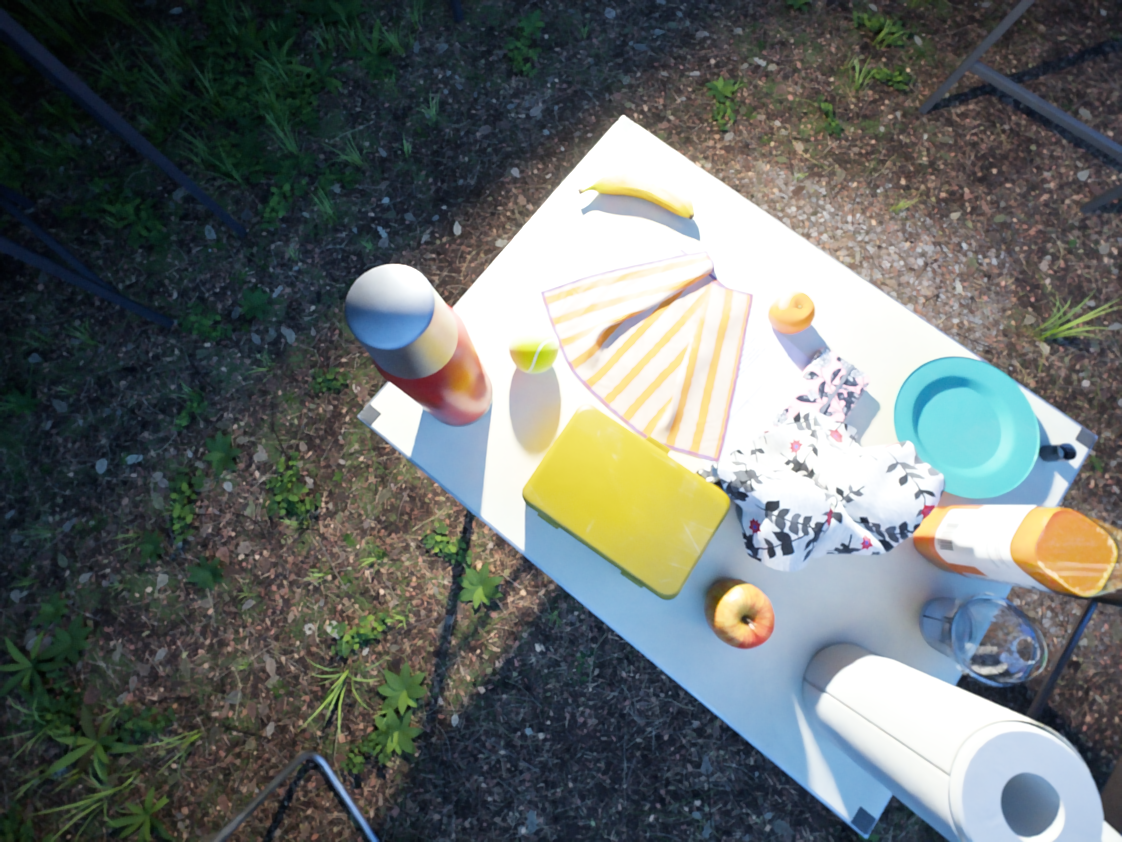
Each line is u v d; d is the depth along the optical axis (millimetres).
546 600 1248
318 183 1470
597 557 597
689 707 1203
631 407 633
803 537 503
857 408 636
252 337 1379
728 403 634
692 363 636
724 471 534
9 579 1250
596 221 685
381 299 349
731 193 695
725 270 672
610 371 641
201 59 1530
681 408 628
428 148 1500
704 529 527
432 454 620
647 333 652
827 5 1614
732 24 1597
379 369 426
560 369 643
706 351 640
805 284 669
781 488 511
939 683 449
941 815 370
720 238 681
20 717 1130
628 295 661
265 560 1264
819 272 672
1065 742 372
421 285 351
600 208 689
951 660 578
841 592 592
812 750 558
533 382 639
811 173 1494
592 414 550
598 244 678
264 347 1373
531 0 1609
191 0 1565
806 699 561
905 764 405
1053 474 621
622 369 642
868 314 661
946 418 629
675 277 661
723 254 677
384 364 381
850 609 588
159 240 1425
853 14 1562
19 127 1457
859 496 514
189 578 1244
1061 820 354
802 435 605
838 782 552
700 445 623
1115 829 551
